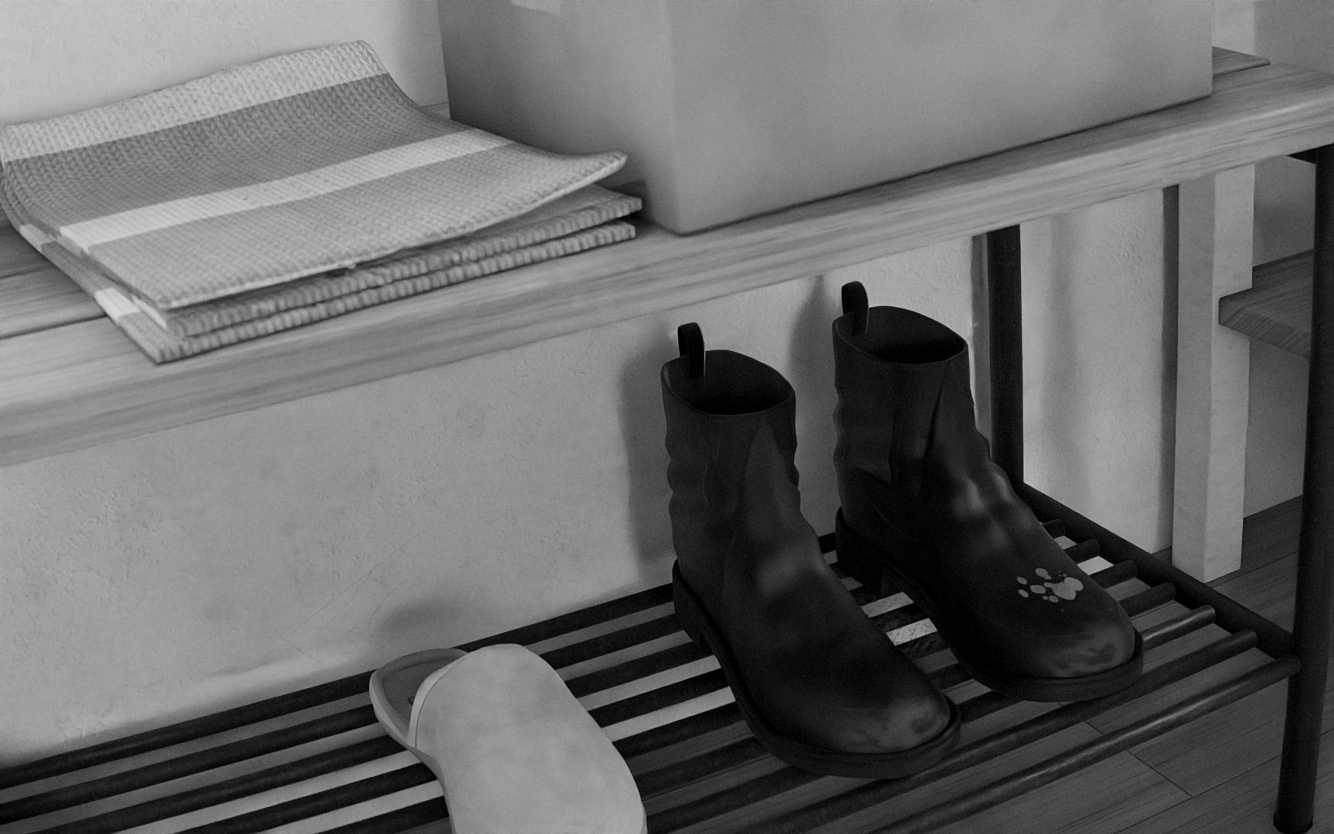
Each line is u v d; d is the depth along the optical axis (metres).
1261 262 1.325
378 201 0.748
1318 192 0.890
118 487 0.998
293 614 1.060
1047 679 0.936
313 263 0.677
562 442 1.109
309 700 1.037
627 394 1.120
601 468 1.124
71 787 0.953
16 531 0.979
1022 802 1.064
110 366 0.648
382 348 0.673
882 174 0.776
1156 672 0.968
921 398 1.032
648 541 1.151
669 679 1.183
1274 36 1.281
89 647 1.011
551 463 1.109
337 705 1.085
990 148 0.804
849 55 0.755
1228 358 1.246
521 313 0.694
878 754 0.885
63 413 0.628
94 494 0.993
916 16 0.768
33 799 0.944
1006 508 1.022
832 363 1.179
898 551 1.067
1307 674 0.962
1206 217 1.218
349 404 1.045
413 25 1.010
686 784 1.124
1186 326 1.259
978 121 0.797
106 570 1.006
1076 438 1.284
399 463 1.067
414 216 0.722
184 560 1.024
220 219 0.738
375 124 0.870
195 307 0.669
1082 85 0.825
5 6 0.916
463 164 0.786
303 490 1.045
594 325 0.708
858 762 0.889
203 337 0.654
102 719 1.024
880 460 1.058
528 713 0.887
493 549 1.106
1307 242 1.343
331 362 0.666
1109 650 0.933
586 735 0.881
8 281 0.759
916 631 1.262
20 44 0.923
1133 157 0.804
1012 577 0.988
